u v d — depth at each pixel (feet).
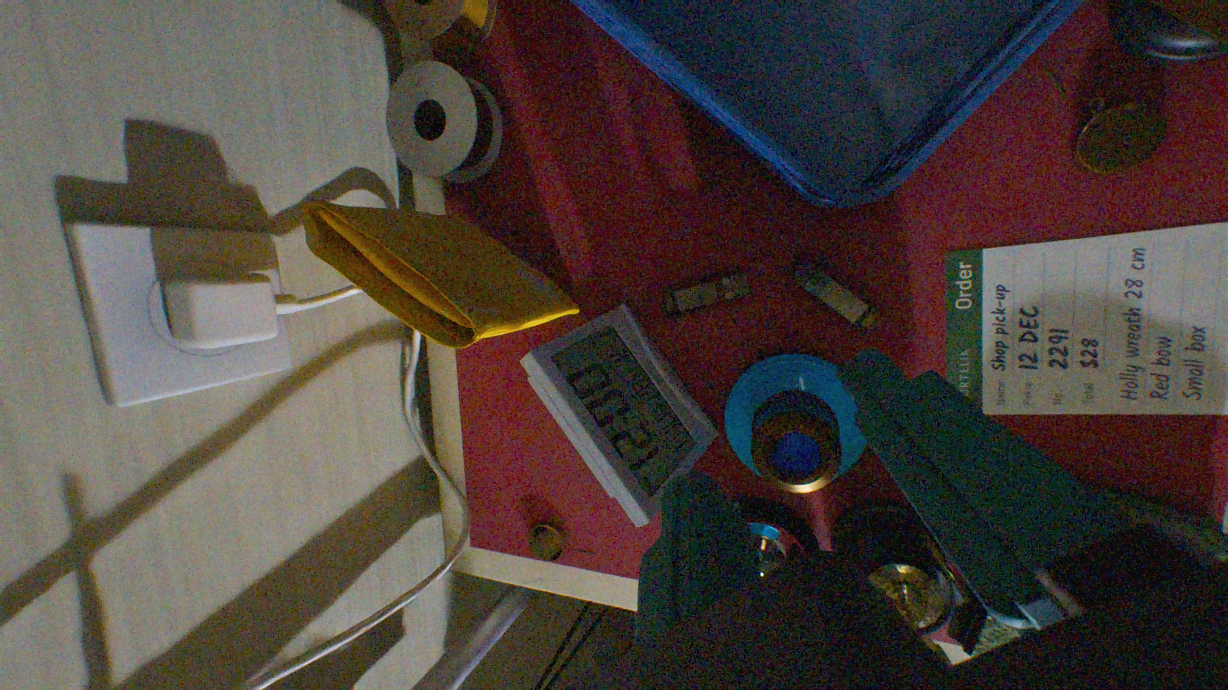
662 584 0.317
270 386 0.994
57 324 0.714
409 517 1.390
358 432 1.207
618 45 1.028
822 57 0.899
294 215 1.025
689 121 1.012
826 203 0.931
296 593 1.073
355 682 1.240
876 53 0.873
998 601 0.180
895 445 0.271
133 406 0.794
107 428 0.767
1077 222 0.852
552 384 0.858
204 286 0.779
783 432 0.861
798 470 0.900
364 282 0.797
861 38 0.876
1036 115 0.843
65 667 0.749
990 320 0.913
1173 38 0.757
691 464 0.994
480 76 1.133
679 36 0.966
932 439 0.253
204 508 0.895
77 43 0.727
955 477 0.225
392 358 1.302
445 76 1.045
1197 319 0.830
